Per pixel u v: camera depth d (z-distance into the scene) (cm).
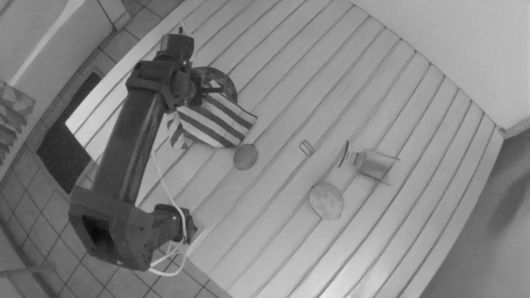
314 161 82.3
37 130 163.8
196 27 92.1
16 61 163.1
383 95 89.3
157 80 44.1
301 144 83.0
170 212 60.6
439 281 114.1
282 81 89.2
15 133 143.4
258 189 80.0
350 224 78.3
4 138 134.2
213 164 81.3
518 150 114.1
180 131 81.1
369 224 78.4
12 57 163.6
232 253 75.6
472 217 123.3
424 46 88.7
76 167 157.9
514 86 70.3
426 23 80.6
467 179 82.2
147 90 42.8
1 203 149.3
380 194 80.5
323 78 88.6
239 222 77.7
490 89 79.3
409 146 84.2
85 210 32.5
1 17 140.4
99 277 143.4
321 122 85.1
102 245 36.2
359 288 73.9
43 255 143.6
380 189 80.9
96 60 177.0
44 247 145.0
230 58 89.4
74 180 155.3
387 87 88.7
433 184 81.6
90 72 172.9
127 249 34.0
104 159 36.7
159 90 42.4
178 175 80.2
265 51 90.3
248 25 92.6
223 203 78.8
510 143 125.1
